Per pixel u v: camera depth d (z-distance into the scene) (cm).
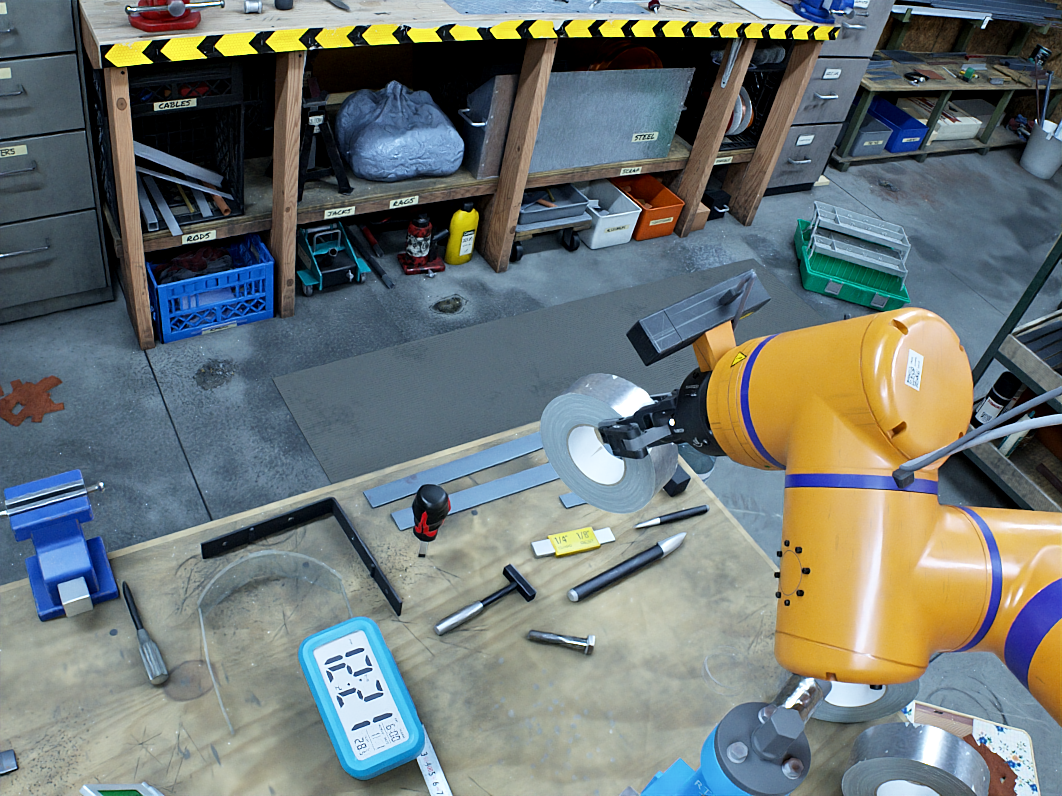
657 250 302.0
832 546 49.7
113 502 180.4
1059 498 220.2
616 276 284.3
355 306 246.2
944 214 385.4
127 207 186.5
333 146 225.4
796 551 51.4
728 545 101.5
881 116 408.1
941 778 69.7
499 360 241.0
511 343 247.5
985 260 359.2
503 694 81.7
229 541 86.1
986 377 288.9
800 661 50.0
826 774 81.3
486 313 255.8
